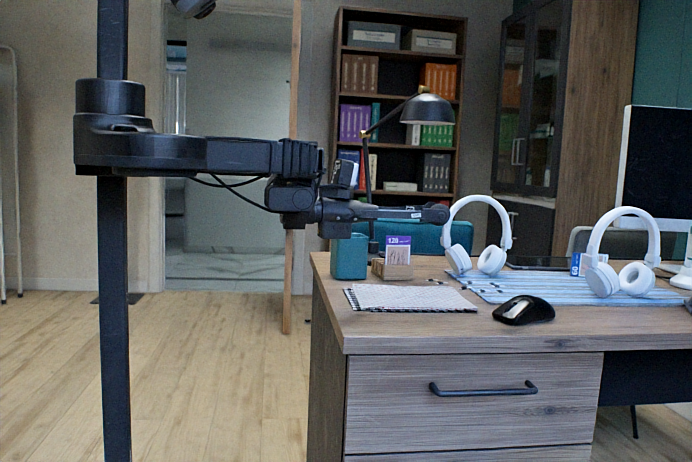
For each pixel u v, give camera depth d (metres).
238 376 2.430
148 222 3.796
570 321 0.902
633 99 2.573
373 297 0.976
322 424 1.125
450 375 0.816
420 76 3.783
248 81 5.434
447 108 1.140
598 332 0.843
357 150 3.819
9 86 3.340
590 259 1.044
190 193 5.503
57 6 3.515
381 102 3.850
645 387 1.592
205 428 1.936
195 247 5.579
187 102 5.377
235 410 2.093
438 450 0.839
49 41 3.538
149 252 3.812
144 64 3.647
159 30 3.618
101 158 0.604
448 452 0.834
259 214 5.632
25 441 1.759
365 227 1.684
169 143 0.600
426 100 1.131
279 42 5.424
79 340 2.777
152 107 3.681
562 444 0.869
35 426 1.863
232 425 1.970
